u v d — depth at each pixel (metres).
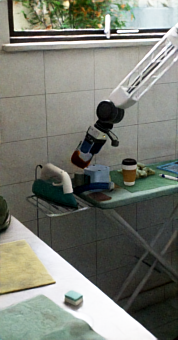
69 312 1.061
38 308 1.087
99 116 1.973
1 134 2.019
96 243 2.416
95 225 2.386
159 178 2.147
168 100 2.431
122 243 2.504
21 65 1.991
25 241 1.430
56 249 2.301
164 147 2.493
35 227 2.212
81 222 2.338
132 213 2.489
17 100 2.019
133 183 2.051
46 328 1.014
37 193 1.988
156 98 2.390
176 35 1.792
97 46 2.111
